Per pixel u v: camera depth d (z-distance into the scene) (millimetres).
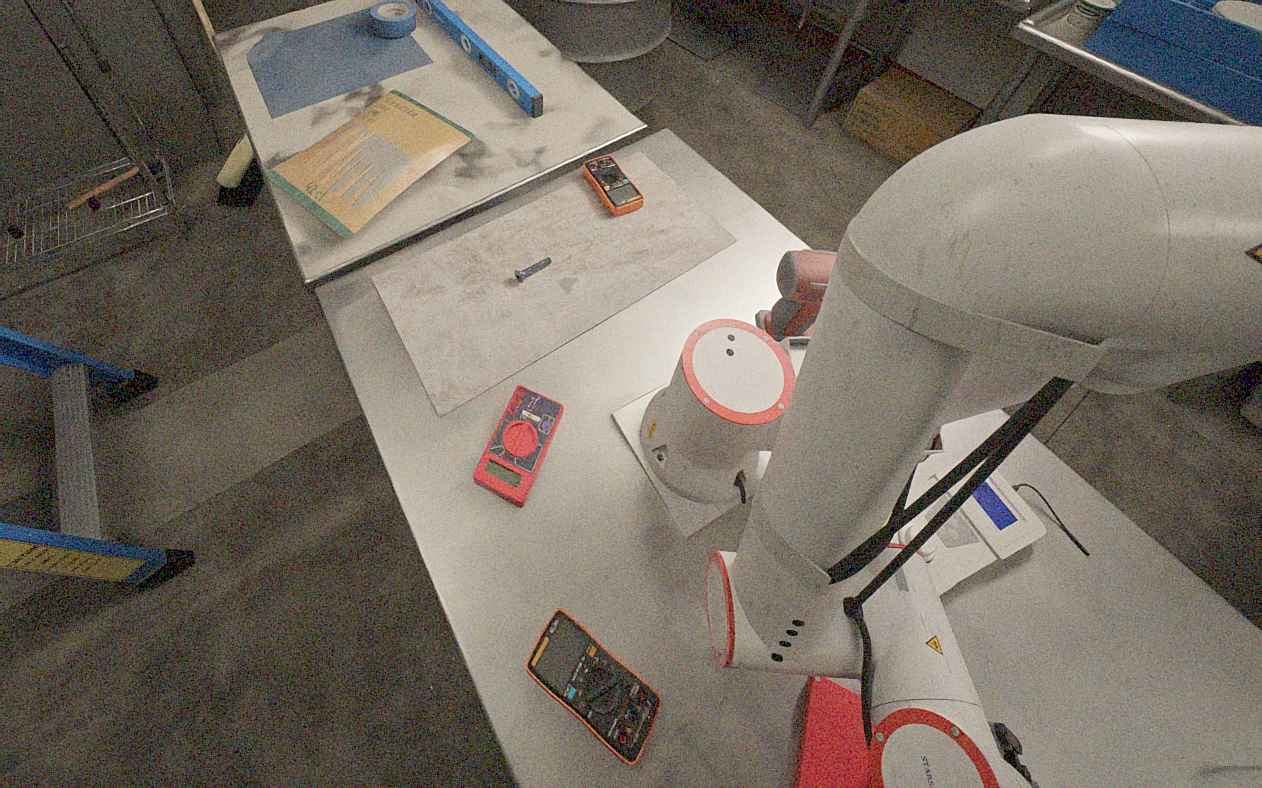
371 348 847
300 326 1864
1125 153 244
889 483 328
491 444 727
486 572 646
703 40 3092
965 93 2486
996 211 253
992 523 655
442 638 1285
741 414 563
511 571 647
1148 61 1464
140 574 1289
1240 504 1459
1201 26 1352
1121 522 673
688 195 1067
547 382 810
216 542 1419
